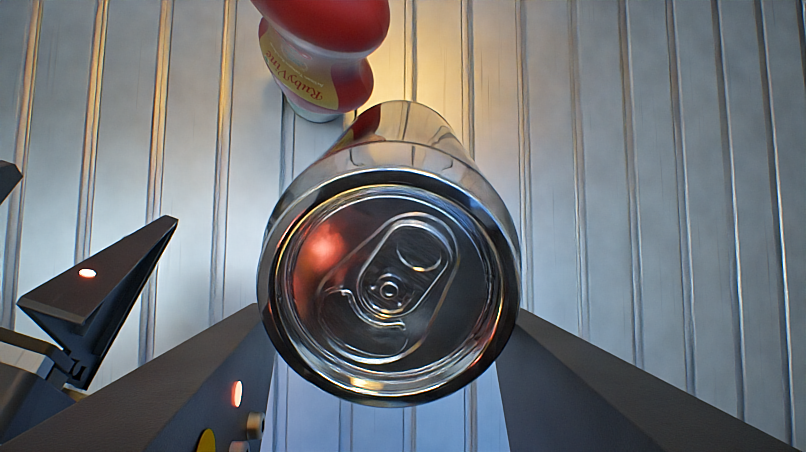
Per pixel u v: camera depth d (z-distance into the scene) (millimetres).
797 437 441
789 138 471
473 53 432
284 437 389
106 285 161
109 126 382
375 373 126
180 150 388
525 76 441
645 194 442
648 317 431
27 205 368
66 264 368
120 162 381
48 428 62
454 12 433
